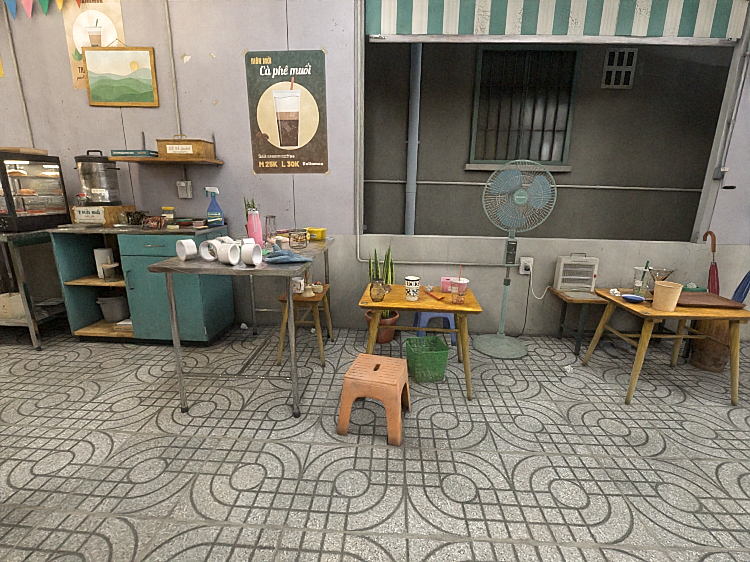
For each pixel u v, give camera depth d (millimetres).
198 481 1301
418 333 2369
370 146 3260
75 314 2411
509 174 2116
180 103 2405
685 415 1732
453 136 3201
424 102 3141
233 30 2273
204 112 2412
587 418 1704
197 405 1759
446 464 1406
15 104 2461
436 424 1649
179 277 2235
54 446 1454
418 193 3346
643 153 3151
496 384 1999
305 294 2128
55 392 1837
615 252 2511
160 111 2425
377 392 1491
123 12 2276
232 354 2307
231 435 1550
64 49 2352
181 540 1078
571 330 2460
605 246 2504
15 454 1403
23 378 1962
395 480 1325
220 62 2326
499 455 1458
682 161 3150
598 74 3010
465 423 1659
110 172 2370
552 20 2175
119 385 1919
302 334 2644
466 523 1154
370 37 2246
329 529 1126
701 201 2432
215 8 2245
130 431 1559
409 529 1131
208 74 2349
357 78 2311
